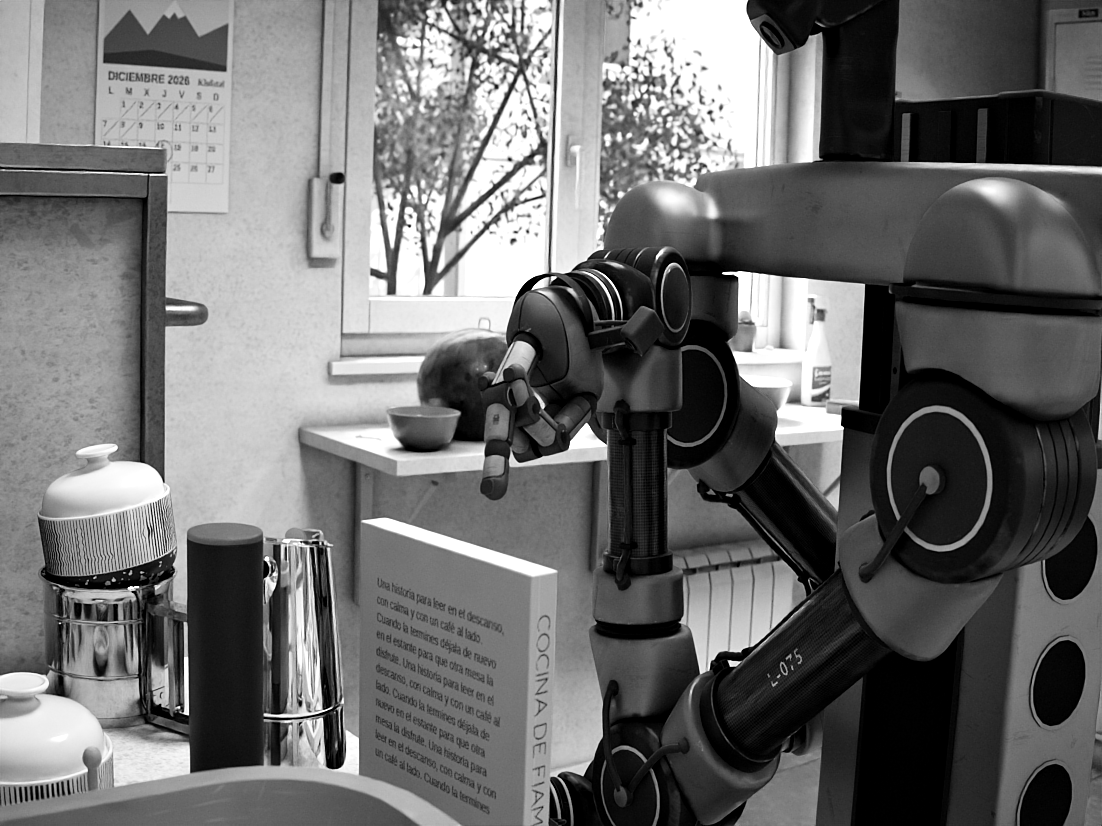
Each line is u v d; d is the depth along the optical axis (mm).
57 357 1309
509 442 930
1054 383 795
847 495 1235
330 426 3033
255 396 2933
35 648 1325
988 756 1061
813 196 1031
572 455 2882
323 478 3051
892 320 1180
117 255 1334
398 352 3243
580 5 3416
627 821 1077
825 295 3929
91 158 1292
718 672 1048
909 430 847
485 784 798
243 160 2857
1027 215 804
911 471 846
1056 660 1059
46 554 1179
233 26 2807
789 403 3846
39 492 1312
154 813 641
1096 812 3519
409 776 854
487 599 788
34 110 2022
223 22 2788
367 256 3145
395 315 3205
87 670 1166
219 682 852
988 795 1060
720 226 1204
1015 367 793
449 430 2741
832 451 4017
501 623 780
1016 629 1037
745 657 1043
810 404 3776
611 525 1116
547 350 975
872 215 982
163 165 1336
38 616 1324
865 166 994
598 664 1113
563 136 3429
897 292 850
